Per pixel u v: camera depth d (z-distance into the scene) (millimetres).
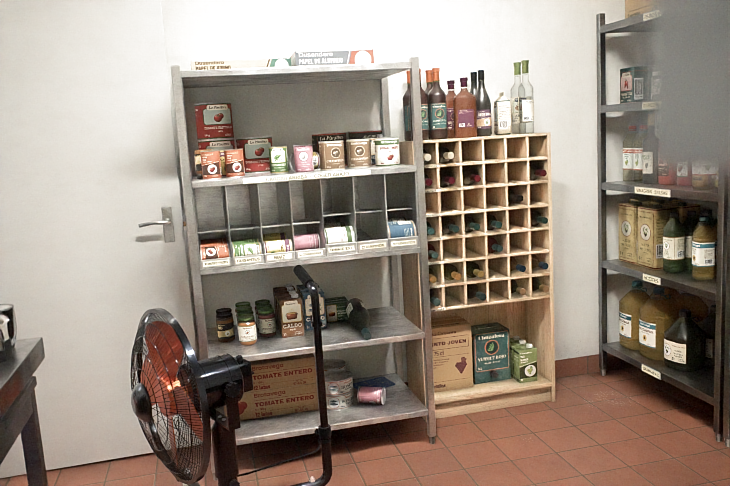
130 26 2770
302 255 2714
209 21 2985
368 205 3056
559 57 3384
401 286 3358
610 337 3672
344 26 3122
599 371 3683
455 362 3272
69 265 2831
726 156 103
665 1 113
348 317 3010
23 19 2666
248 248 2679
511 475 2653
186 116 3017
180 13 2953
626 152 3399
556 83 3399
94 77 2760
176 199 2908
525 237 3211
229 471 2313
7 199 2736
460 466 2749
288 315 2907
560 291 3564
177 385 2007
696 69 107
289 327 2915
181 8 2951
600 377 3606
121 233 2868
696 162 109
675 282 2980
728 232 2648
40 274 2806
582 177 3503
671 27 112
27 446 1805
